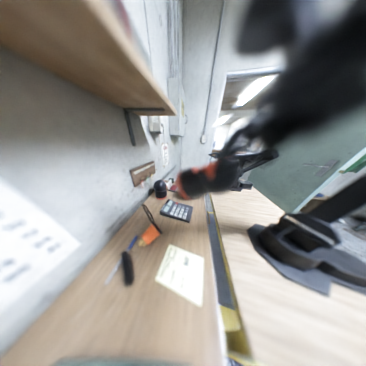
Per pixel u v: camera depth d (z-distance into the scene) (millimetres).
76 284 258
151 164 613
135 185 470
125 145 389
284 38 86
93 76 188
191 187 197
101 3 100
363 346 208
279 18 74
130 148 419
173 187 765
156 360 178
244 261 306
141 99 271
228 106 4169
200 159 1706
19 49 154
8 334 194
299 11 75
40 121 185
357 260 295
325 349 198
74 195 242
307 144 899
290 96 90
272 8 74
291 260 284
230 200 626
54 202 211
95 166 283
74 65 166
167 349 186
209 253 332
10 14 115
